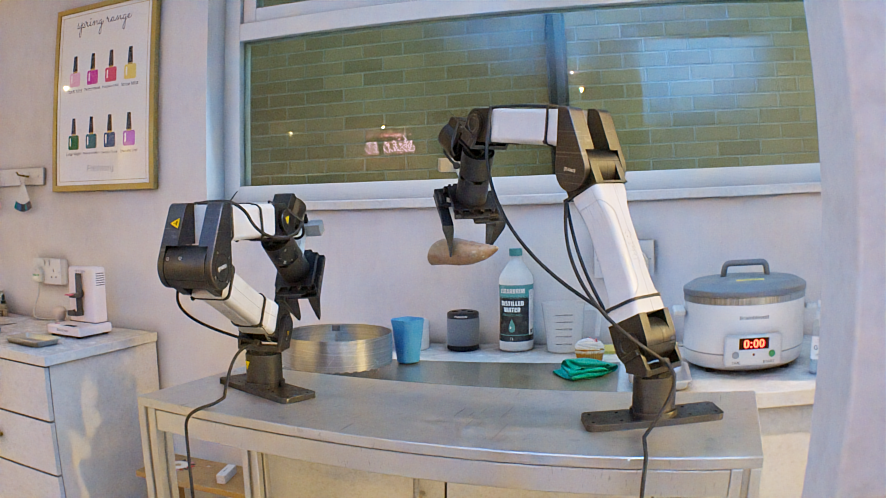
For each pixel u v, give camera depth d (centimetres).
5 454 172.6
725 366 125.5
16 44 244.7
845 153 15.7
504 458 84.8
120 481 188.7
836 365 15.9
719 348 126.4
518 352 166.1
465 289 183.7
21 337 187.7
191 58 215.3
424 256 187.8
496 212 131.0
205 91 212.9
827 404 16.4
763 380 117.0
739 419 85.9
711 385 119.2
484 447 86.9
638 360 89.8
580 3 186.4
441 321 185.4
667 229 167.1
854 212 15.0
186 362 211.6
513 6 192.7
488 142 114.5
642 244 165.6
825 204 17.8
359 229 194.2
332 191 208.2
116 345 194.3
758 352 120.9
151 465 111.4
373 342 143.6
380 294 191.4
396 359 162.5
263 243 127.7
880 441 14.0
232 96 221.1
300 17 214.4
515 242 179.9
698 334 131.4
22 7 244.9
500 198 179.3
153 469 111.7
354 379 128.1
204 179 211.6
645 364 88.9
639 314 91.2
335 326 151.5
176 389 118.5
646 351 89.5
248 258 205.3
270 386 116.9
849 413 14.5
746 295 123.4
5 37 247.4
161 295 215.5
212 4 216.6
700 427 85.3
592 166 100.0
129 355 200.5
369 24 206.9
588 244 173.7
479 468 86.4
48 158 235.1
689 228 165.2
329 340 163.6
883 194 14.5
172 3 219.1
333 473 138.1
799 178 164.4
